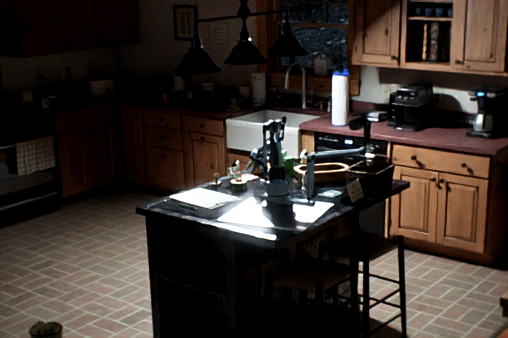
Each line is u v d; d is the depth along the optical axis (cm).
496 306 498.9
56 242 620.6
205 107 684.4
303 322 436.5
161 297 429.9
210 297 438.7
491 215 543.6
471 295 515.0
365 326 426.1
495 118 566.5
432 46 576.2
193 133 682.7
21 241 624.1
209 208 411.6
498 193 546.2
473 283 533.1
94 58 780.0
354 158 593.0
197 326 450.4
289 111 676.0
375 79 637.8
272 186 394.5
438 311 493.2
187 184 704.9
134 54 788.2
